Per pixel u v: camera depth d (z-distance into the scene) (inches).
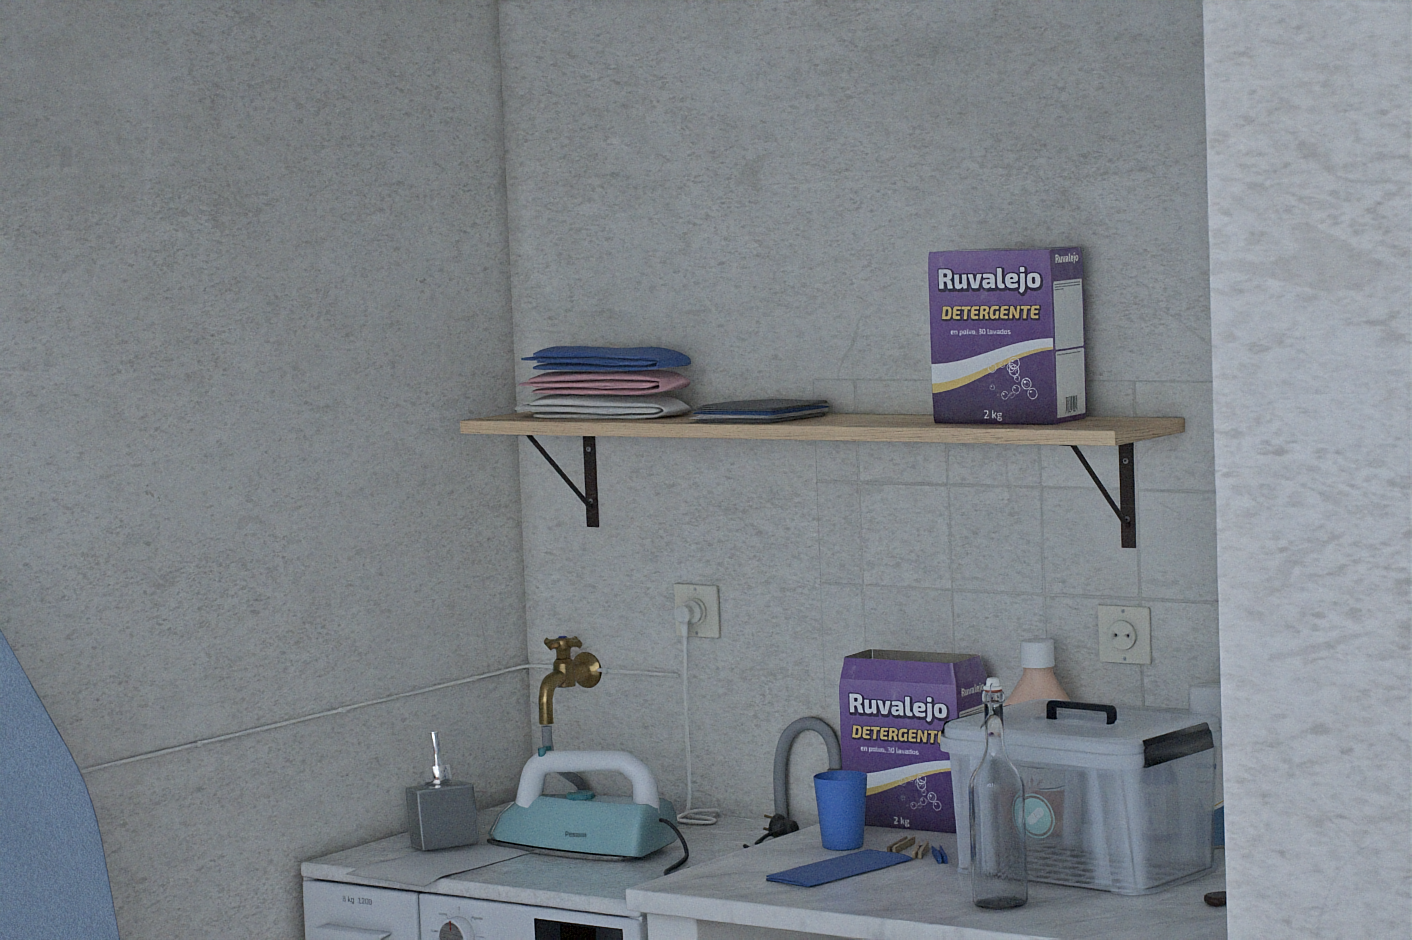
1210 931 157.12
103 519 174.94
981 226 183.03
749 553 194.19
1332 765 70.34
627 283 197.32
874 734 183.81
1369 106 68.38
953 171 183.71
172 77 178.41
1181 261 176.24
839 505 190.17
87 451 173.90
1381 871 69.94
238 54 182.52
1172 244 176.44
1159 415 177.84
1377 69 68.20
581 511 201.01
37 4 170.41
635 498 198.57
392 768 194.33
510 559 202.90
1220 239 70.61
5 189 168.88
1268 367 70.26
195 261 180.12
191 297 179.93
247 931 184.59
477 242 199.67
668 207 195.05
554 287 200.49
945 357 178.76
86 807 165.29
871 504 188.92
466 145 198.64
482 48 199.67
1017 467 183.19
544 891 177.10
